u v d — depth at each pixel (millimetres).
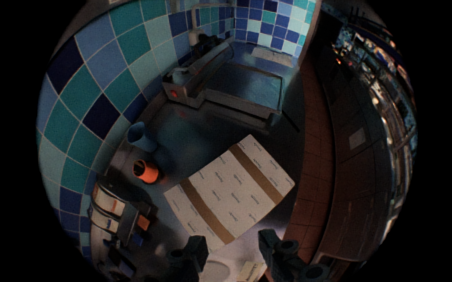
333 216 699
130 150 337
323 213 868
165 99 447
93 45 91
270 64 639
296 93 505
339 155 1068
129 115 314
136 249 161
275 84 433
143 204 252
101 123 210
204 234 206
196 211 236
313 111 1654
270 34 706
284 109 446
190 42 442
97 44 101
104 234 142
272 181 275
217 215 233
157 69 357
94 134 190
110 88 209
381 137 400
